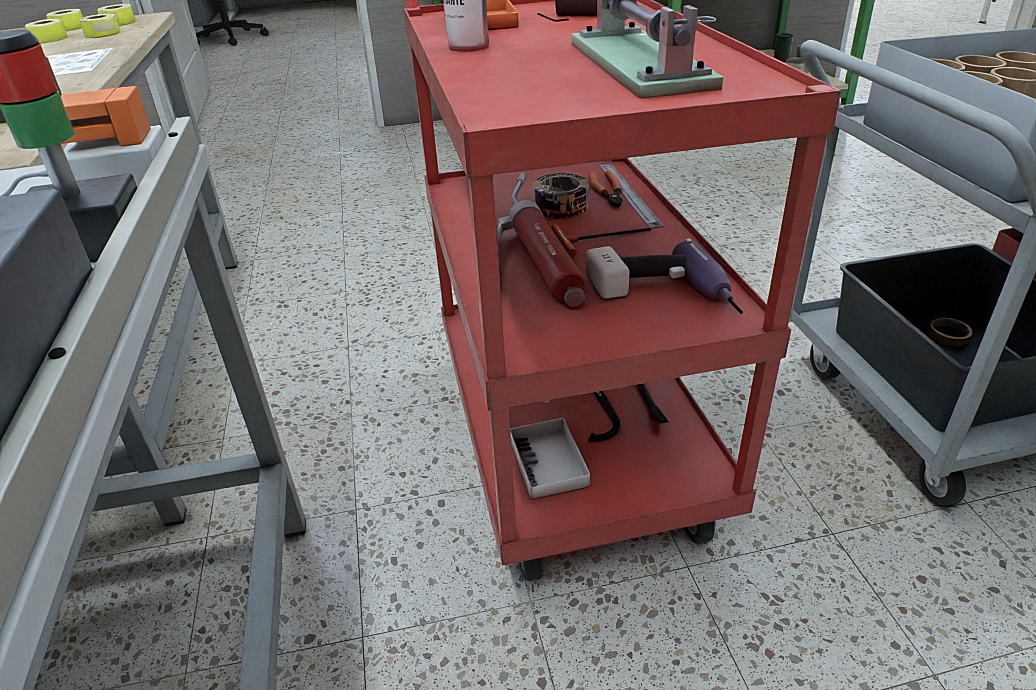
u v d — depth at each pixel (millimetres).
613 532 1205
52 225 571
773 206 2548
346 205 2719
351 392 1794
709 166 2869
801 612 1238
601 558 1352
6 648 380
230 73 4445
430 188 1531
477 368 1047
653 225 1341
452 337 1672
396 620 1263
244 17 5961
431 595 1303
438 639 1230
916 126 1278
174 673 1195
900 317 1412
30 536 430
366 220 2602
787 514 1416
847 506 1425
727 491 1249
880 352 1512
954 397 1321
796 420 1637
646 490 1260
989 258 1610
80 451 505
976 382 1172
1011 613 1212
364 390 1799
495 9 1340
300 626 1261
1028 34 1389
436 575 1338
